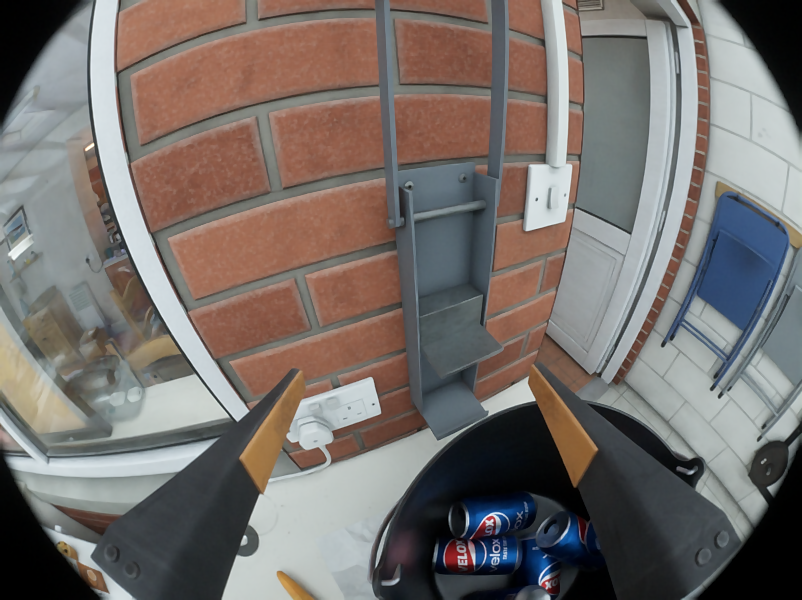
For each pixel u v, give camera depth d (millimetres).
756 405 464
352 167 229
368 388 365
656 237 986
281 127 188
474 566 237
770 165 298
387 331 339
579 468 58
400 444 475
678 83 554
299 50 159
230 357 273
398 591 157
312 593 239
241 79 154
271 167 205
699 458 137
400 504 209
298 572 269
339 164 223
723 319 716
